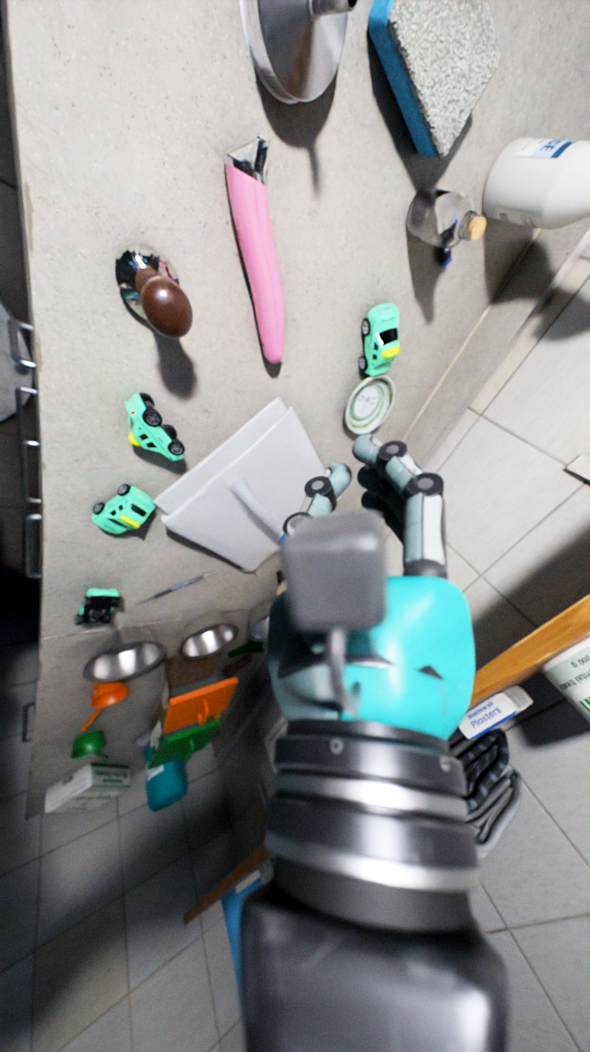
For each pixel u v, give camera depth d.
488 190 0.457
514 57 0.396
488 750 0.511
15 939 1.059
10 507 1.340
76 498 0.490
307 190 0.381
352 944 0.074
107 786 1.132
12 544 1.443
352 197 0.402
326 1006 0.070
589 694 0.358
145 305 0.312
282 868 0.093
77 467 0.462
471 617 0.624
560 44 0.408
